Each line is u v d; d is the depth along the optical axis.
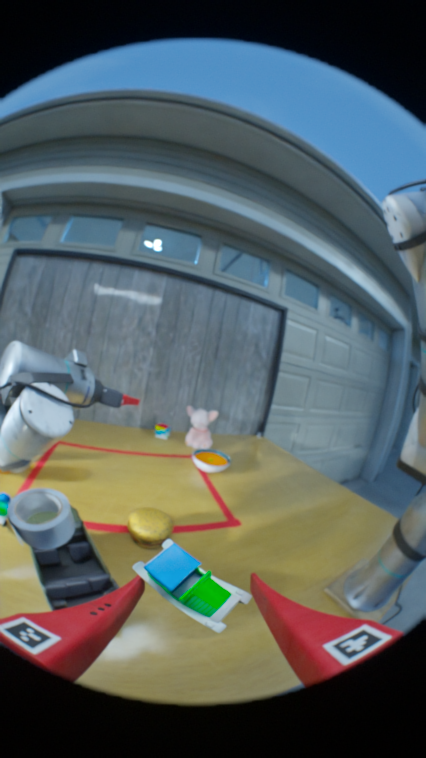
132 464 0.742
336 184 0.972
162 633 0.132
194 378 1.223
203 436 1.022
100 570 0.220
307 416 1.765
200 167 1.034
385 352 2.133
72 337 0.990
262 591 0.066
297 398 1.702
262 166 1.085
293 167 0.986
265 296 1.515
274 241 1.374
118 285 1.031
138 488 0.597
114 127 0.692
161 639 0.117
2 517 0.238
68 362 0.364
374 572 0.153
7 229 0.893
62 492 0.456
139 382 1.130
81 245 1.114
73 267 0.936
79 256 0.918
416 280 0.153
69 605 0.118
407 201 0.090
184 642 0.116
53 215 1.002
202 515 0.520
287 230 1.242
